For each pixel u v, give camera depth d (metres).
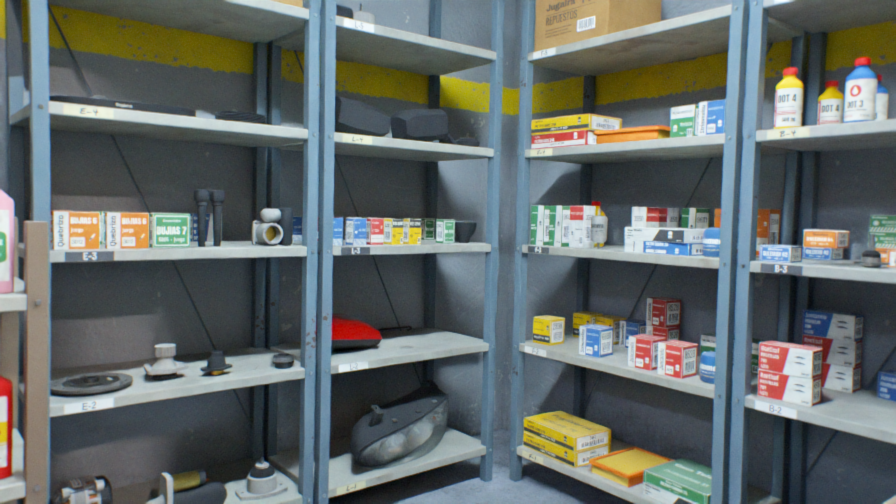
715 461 1.999
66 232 1.730
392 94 2.800
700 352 2.342
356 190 2.716
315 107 2.103
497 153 2.582
